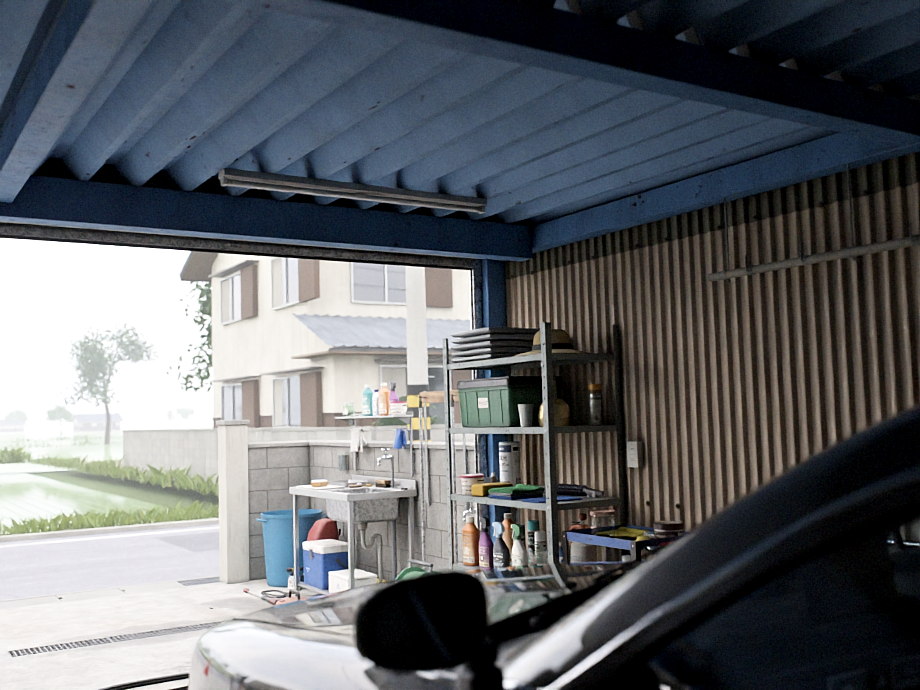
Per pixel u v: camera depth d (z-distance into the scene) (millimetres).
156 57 2723
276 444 8527
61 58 2282
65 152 3759
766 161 3755
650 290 4437
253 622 2519
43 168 3820
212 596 7616
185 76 2980
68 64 2306
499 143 3530
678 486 4265
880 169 3442
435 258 5268
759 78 2725
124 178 3977
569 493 4768
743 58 2695
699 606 1173
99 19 2055
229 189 4156
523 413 4586
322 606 2557
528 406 4582
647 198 4317
